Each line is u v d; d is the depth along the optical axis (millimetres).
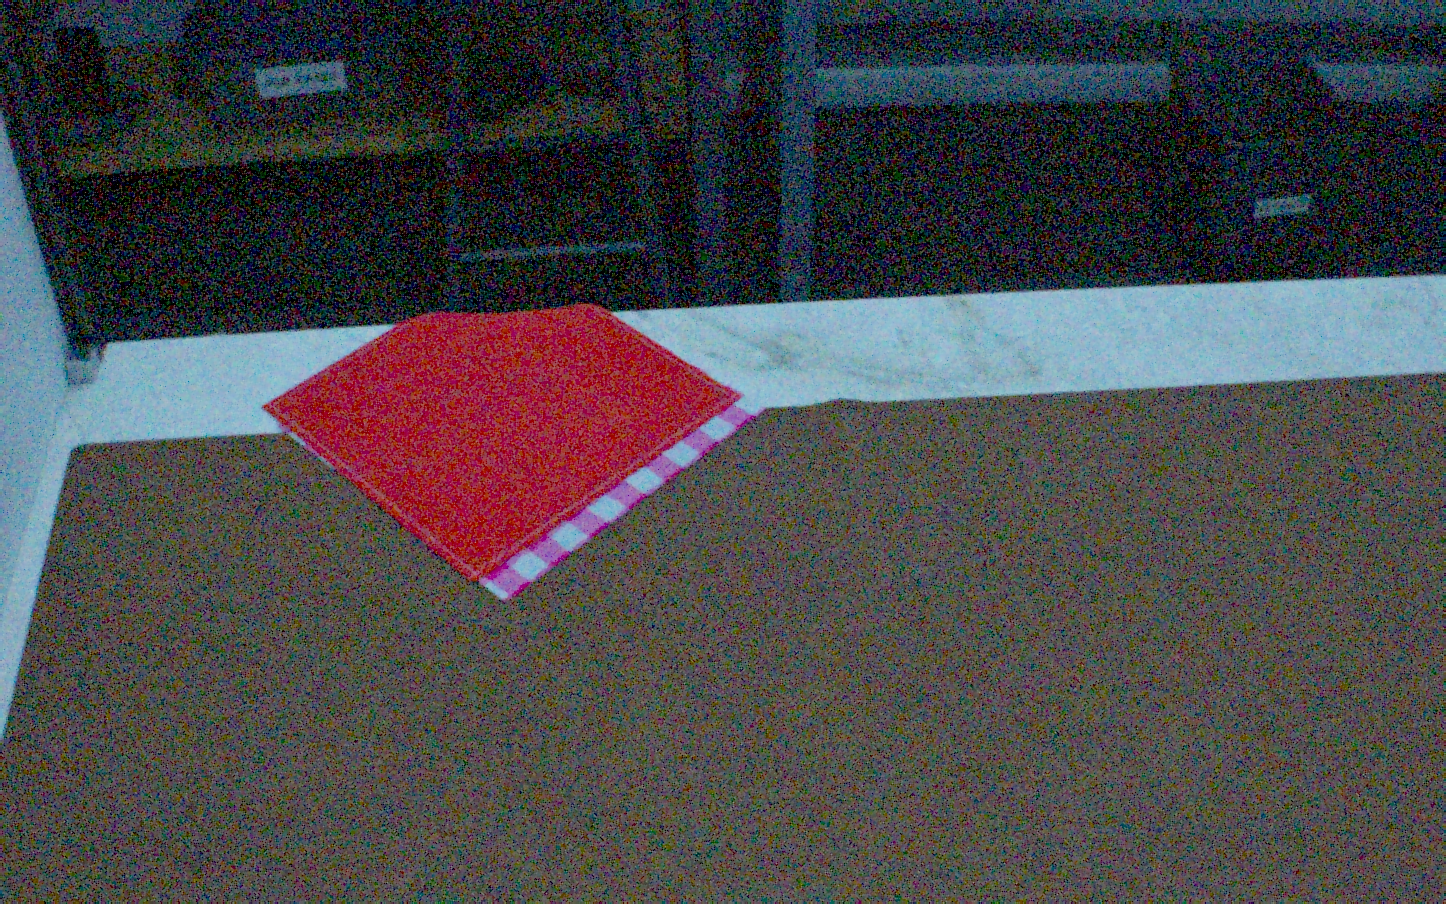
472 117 2296
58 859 812
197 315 2343
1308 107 2345
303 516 991
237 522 988
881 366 1084
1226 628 919
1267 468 1011
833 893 802
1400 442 1025
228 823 832
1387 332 1106
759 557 965
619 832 830
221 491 1007
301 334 1116
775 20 2519
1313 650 905
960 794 843
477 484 1006
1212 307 1126
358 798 844
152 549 972
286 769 857
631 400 1060
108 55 2480
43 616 933
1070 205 2505
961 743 867
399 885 806
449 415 1051
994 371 1080
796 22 1957
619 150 2621
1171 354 1090
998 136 2642
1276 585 941
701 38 1959
